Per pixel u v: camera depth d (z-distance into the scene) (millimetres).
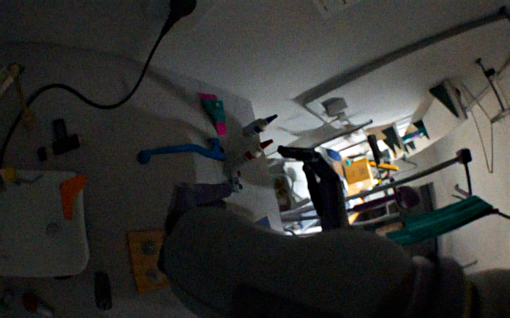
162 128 274
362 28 289
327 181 284
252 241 61
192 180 290
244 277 54
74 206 109
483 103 653
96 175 174
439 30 231
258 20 263
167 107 292
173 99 307
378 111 811
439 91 554
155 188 236
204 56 322
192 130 322
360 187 1595
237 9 231
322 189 308
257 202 394
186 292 66
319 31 303
